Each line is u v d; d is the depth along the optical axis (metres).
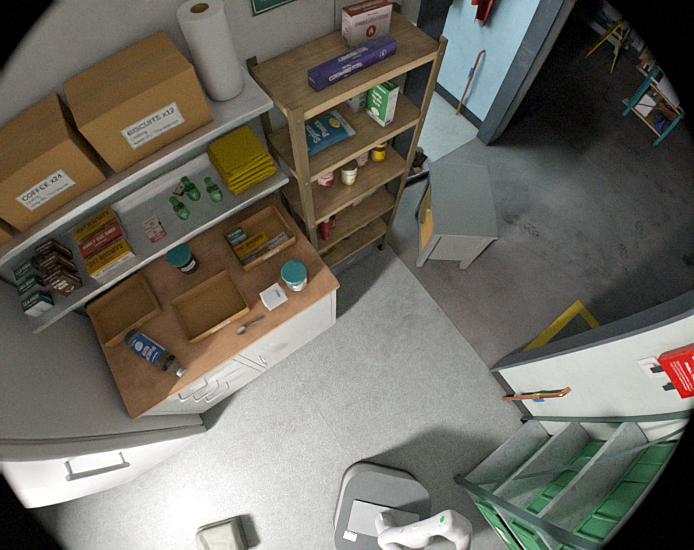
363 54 0.966
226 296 1.430
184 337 1.369
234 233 1.473
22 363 0.905
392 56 1.032
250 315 1.401
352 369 2.183
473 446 1.997
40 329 0.989
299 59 1.030
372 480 1.681
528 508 1.393
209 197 1.147
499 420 2.050
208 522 1.850
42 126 0.661
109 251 1.026
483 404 2.089
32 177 0.650
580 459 1.442
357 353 2.220
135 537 1.802
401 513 1.610
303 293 1.435
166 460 1.980
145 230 1.103
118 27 0.710
